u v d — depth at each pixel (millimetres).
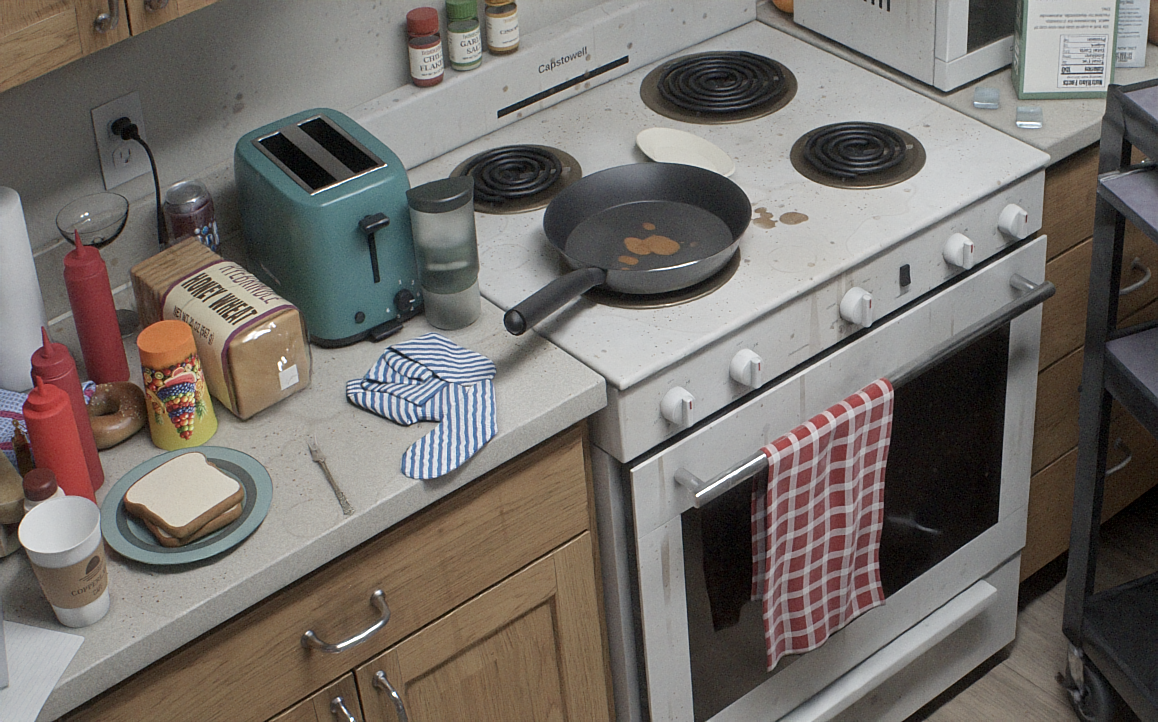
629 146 2703
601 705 2565
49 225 2313
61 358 1990
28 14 1831
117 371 2230
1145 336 2807
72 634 1908
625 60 2856
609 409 2311
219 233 2500
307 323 2301
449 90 2636
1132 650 3005
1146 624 3051
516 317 2177
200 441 2159
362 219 2230
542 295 2222
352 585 2139
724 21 2972
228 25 2391
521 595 2358
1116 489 3353
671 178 2542
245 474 2096
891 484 3133
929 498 3108
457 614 2287
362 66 2584
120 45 2280
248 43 2427
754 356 2403
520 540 2315
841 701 2850
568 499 2348
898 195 2609
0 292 2134
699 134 2732
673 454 2382
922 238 2585
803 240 2515
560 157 2673
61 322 2354
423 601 2235
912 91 2845
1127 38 2894
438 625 2271
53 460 1963
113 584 1971
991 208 2670
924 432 3079
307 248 2230
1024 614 3358
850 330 2557
